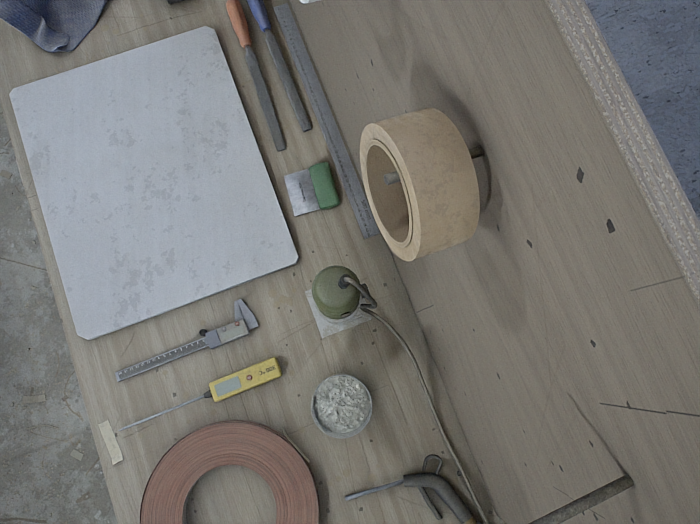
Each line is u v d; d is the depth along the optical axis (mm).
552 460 471
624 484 329
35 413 1691
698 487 262
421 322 884
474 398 695
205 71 982
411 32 425
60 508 1639
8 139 1865
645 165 225
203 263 914
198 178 943
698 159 1881
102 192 936
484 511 855
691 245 219
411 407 884
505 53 292
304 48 1006
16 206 1820
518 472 608
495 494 796
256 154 953
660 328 245
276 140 966
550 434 451
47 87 973
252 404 882
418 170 342
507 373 508
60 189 936
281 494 837
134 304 899
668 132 1899
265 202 936
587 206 268
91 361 892
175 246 919
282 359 897
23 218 1812
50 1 1002
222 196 937
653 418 280
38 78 989
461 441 875
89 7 1014
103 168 944
